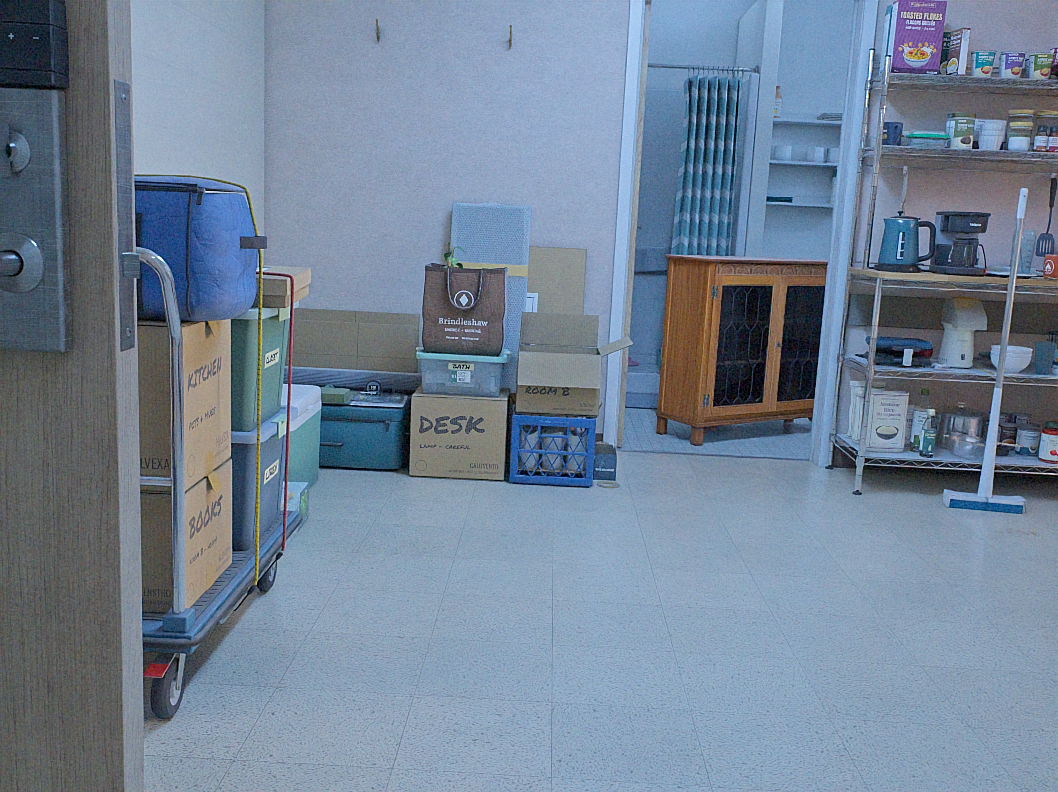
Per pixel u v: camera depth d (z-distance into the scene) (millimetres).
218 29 3773
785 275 5028
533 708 2220
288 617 2642
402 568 3041
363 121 4401
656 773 1984
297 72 4372
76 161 804
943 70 4176
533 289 4422
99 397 836
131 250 847
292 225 4483
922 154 4113
